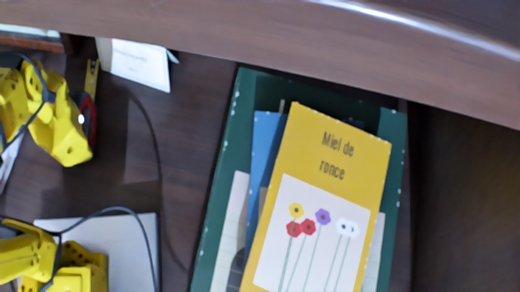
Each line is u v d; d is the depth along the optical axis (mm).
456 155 360
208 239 436
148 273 432
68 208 472
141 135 495
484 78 70
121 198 474
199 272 426
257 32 76
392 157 455
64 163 390
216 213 444
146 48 475
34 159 491
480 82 71
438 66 71
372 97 500
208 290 421
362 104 474
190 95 508
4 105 272
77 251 422
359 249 392
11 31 529
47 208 472
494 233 262
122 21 82
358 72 79
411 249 447
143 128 498
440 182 395
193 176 479
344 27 70
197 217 466
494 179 274
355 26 69
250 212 423
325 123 430
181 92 510
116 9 79
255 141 444
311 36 74
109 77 520
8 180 484
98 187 478
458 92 76
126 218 450
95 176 482
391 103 497
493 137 284
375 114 470
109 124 501
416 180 469
